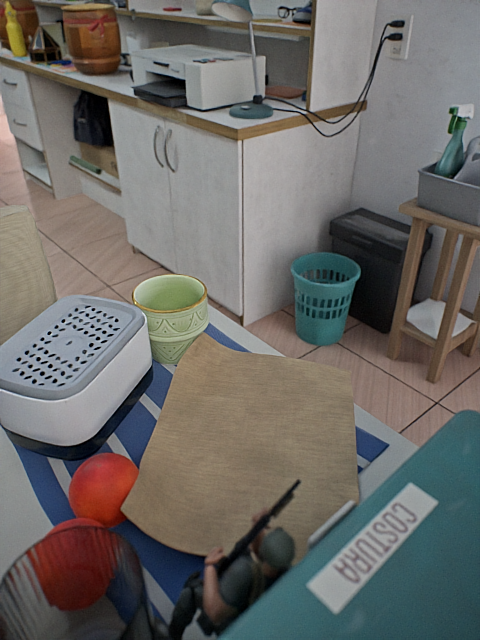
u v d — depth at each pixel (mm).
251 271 1834
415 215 1467
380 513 286
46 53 2445
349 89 1741
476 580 255
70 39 2113
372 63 1745
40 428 430
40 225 2711
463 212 1373
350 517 285
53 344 470
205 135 1655
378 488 301
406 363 1762
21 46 2660
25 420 431
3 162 3577
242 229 1719
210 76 1608
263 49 2081
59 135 2857
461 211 1376
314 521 408
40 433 435
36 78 2657
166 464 450
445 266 1723
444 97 1601
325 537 276
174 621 325
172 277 580
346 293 1724
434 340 1623
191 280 574
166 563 382
